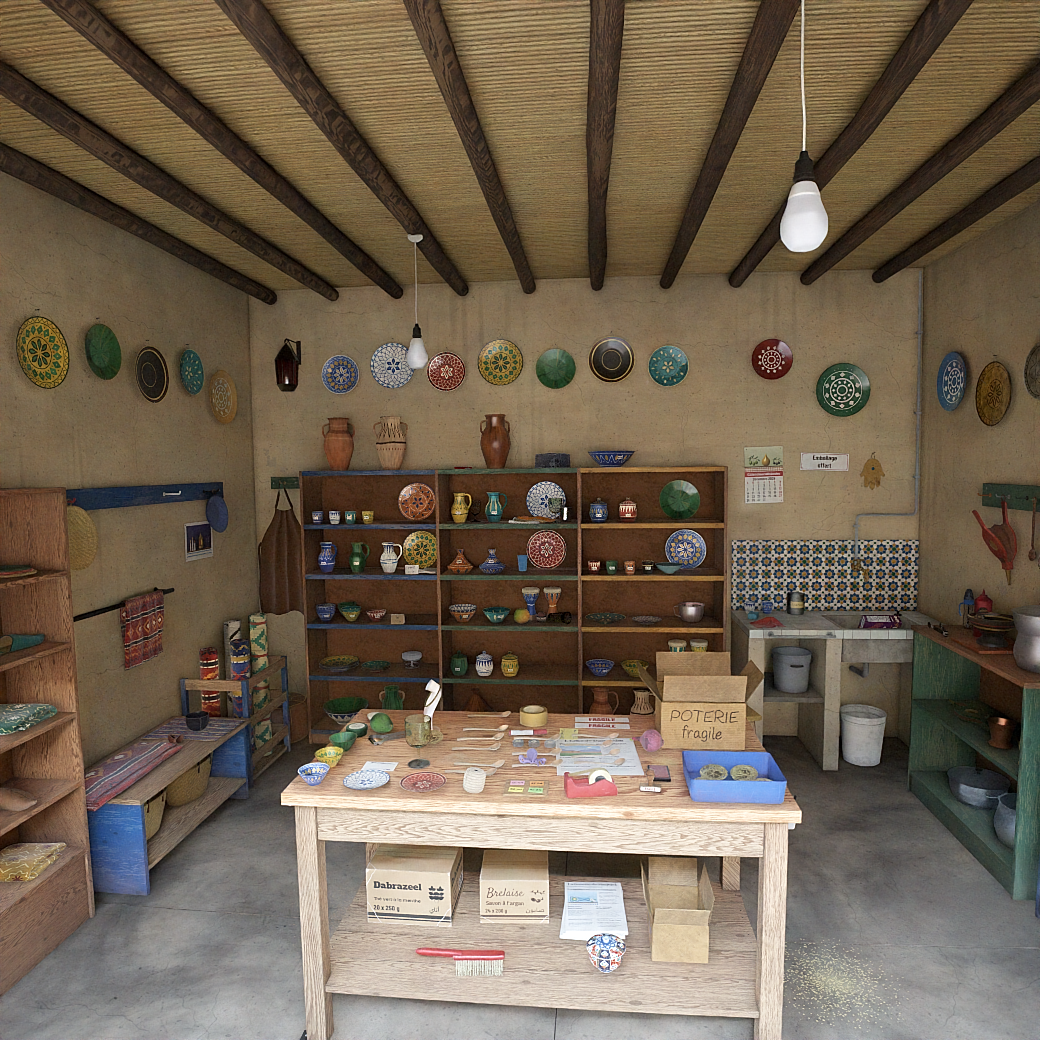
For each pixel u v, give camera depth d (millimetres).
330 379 4770
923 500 4423
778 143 2651
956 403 3949
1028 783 2789
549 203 3264
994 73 2143
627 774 2194
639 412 4605
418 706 4881
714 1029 2215
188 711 4003
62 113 2203
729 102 2215
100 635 3329
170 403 3909
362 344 4752
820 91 2268
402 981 2181
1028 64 2088
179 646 3982
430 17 1749
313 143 2610
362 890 2666
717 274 4497
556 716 2718
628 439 4624
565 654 4755
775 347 4478
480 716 2728
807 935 2660
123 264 3500
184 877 3092
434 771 2236
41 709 2637
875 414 4462
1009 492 3444
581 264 4278
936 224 3555
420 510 4745
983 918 2720
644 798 2034
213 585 4353
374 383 4763
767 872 1990
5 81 1983
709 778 2052
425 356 3429
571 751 2379
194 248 3797
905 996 2328
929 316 4312
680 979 2173
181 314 4012
